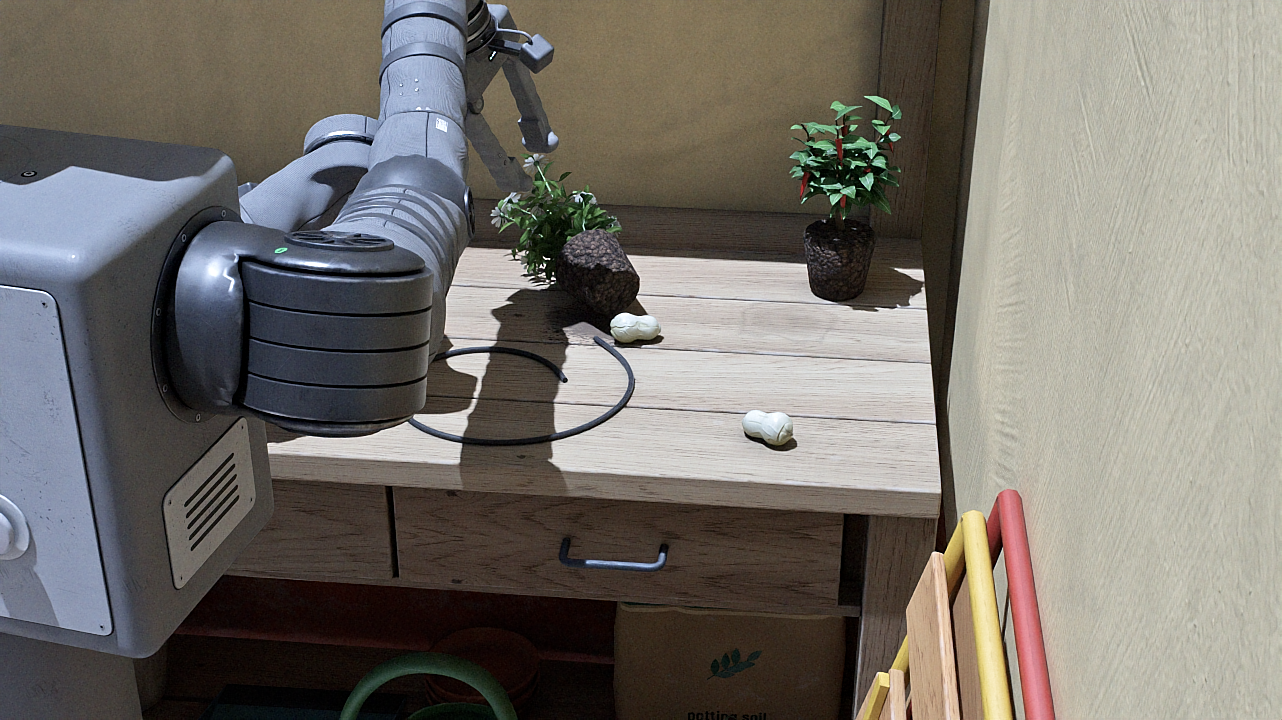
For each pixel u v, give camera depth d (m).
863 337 1.765
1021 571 1.189
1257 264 0.641
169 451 1.033
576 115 2.022
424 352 1.028
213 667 2.344
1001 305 1.487
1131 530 0.856
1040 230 1.259
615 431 1.599
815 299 1.842
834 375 1.695
